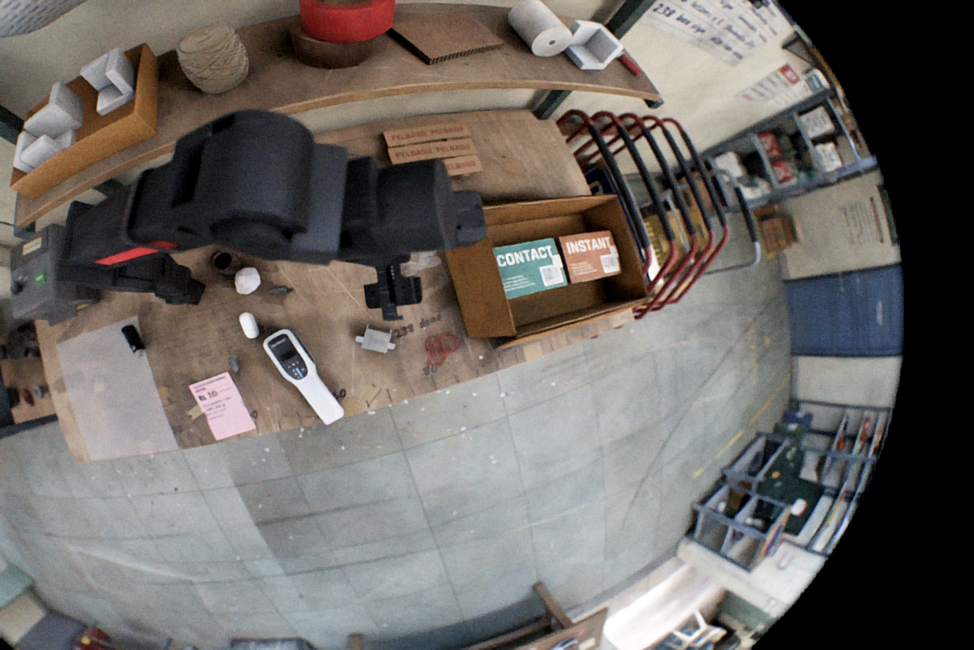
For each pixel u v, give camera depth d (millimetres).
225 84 282
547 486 1464
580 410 1502
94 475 1279
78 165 265
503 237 680
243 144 119
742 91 506
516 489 1451
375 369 647
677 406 1560
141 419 600
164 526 1296
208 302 630
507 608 1397
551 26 270
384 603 1354
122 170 294
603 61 320
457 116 699
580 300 686
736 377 1631
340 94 305
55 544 1175
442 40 308
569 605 1424
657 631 1460
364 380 644
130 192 156
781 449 1231
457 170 652
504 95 662
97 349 601
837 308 1076
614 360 1535
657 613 1471
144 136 280
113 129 243
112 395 597
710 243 694
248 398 624
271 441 1384
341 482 1395
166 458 1333
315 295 648
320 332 644
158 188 145
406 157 645
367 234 176
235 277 607
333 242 158
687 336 1594
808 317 1495
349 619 1328
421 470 1425
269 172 124
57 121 239
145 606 1207
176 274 424
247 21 312
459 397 1460
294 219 135
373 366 647
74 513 1233
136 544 1264
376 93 316
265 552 1334
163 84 291
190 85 294
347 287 653
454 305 667
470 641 1360
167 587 1250
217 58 239
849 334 907
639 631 1446
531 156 706
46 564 1127
